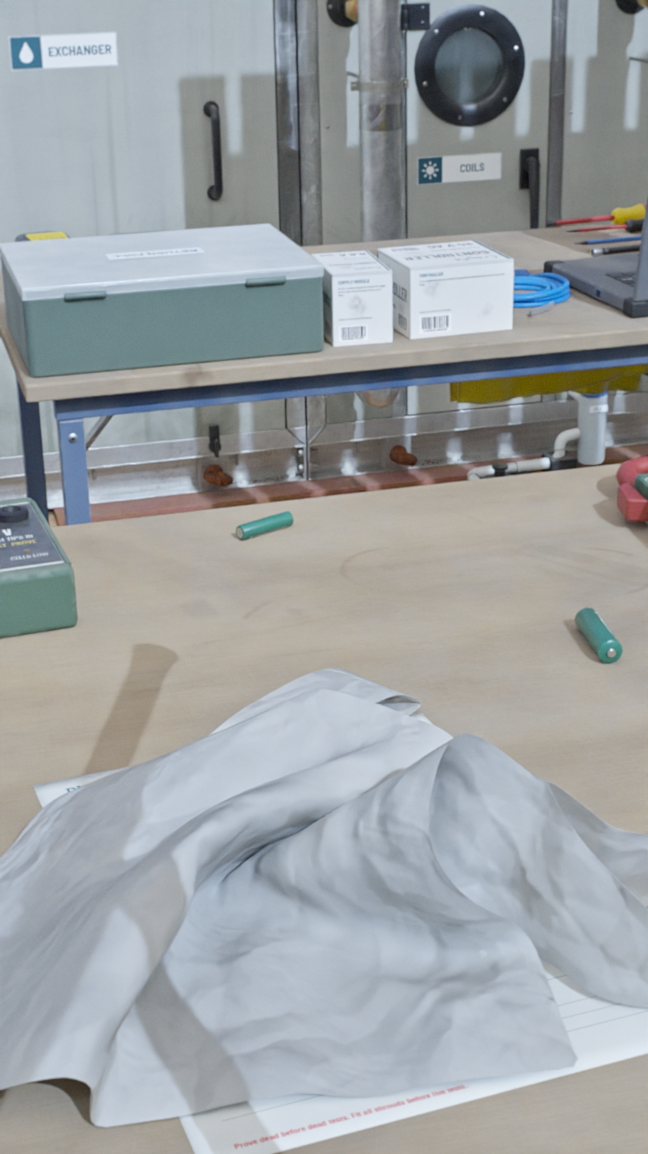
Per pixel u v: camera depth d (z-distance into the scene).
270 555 1.146
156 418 3.559
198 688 0.963
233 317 1.731
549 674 0.971
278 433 3.641
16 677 0.981
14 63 3.233
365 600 1.073
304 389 1.789
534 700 0.941
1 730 0.921
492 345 1.794
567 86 3.533
